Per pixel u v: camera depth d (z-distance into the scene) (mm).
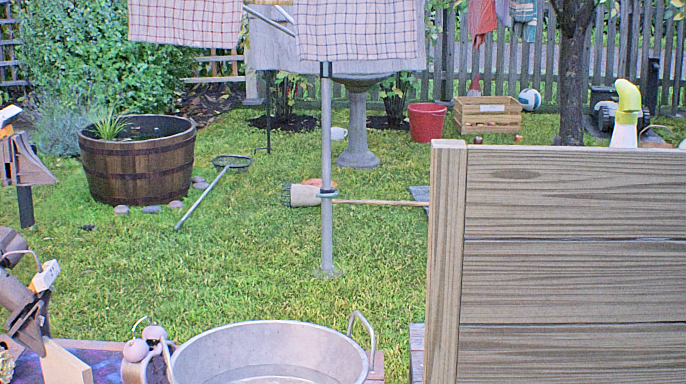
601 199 1169
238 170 5885
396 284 4123
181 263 4304
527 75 7851
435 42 7084
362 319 1556
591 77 7864
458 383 1256
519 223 1182
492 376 1252
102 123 5444
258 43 4740
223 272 4199
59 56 6603
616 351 1238
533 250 1193
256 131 6936
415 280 4168
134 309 3788
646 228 1180
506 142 6639
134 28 3067
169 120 5553
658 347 1235
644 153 1149
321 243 4194
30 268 4216
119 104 6709
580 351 1238
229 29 3091
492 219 1181
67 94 6450
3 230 1589
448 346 1238
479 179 1164
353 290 4054
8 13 7729
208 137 6723
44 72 6683
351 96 5861
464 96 7680
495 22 3578
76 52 6491
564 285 1208
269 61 4790
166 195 5137
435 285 1210
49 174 1658
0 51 7837
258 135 6741
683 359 1241
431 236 1189
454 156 1155
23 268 4220
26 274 4115
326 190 4088
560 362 1244
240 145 6513
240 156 5896
